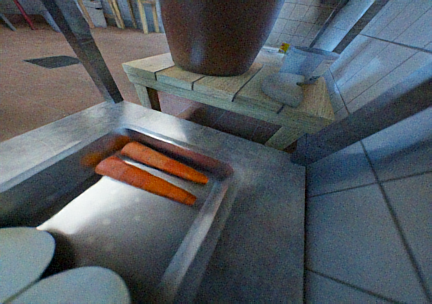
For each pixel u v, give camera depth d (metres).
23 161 0.252
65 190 0.221
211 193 0.246
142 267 0.170
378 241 0.160
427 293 0.114
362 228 0.181
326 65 0.402
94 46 0.295
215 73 0.402
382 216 0.169
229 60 0.368
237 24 0.293
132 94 0.809
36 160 0.256
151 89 0.483
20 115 0.586
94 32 1.821
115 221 0.201
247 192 0.258
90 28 1.969
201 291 0.162
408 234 0.142
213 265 0.180
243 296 0.163
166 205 0.224
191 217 0.216
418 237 0.135
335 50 0.519
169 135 0.342
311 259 0.220
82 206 0.210
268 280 0.175
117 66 1.085
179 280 0.134
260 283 0.173
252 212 0.233
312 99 0.374
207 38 0.316
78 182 0.233
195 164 0.273
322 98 0.386
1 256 0.137
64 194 0.219
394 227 0.154
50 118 0.593
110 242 0.183
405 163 0.177
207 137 0.353
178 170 0.244
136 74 0.419
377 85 0.301
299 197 0.262
